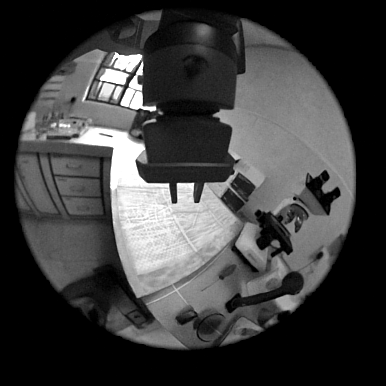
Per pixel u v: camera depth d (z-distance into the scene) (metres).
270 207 0.446
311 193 0.103
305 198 0.126
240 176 0.515
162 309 0.065
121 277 0.432
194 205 0.398
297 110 0.252
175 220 0.283
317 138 0.181
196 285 0.136
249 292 0.116
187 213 0.340
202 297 0.108
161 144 0.080
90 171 0.471
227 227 0.368
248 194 0.474
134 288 0.085
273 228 0.174
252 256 0.205
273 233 0.172
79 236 0.457
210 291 0.126
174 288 0.118
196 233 0.280
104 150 0.432
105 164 0.524
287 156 0.373
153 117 0.728
